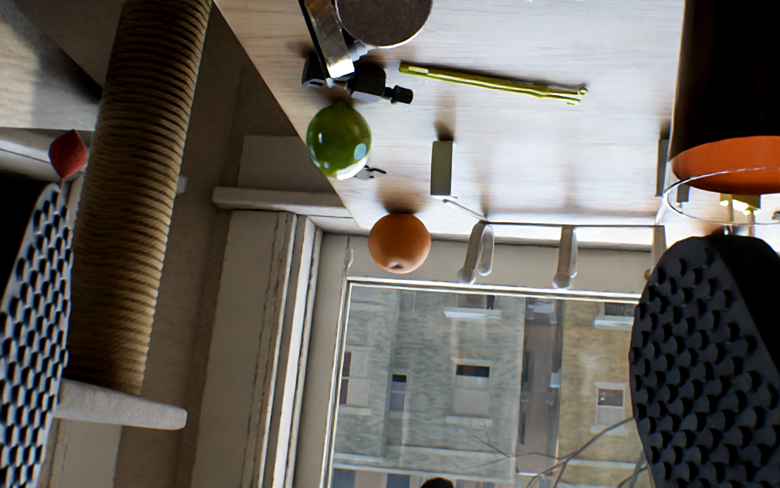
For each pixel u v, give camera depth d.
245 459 1.267
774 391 0.108
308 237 1.419
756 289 0.119
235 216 1.396
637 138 0.745
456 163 0.844
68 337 0.782
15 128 1.197
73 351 0.775
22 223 0.102
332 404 1.299
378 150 0.829
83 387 0.655
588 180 0.857
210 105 1.454
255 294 1.350
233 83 1.490
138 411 0.749
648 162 0.797
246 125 1.468
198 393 1.328
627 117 0.705
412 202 0.978
